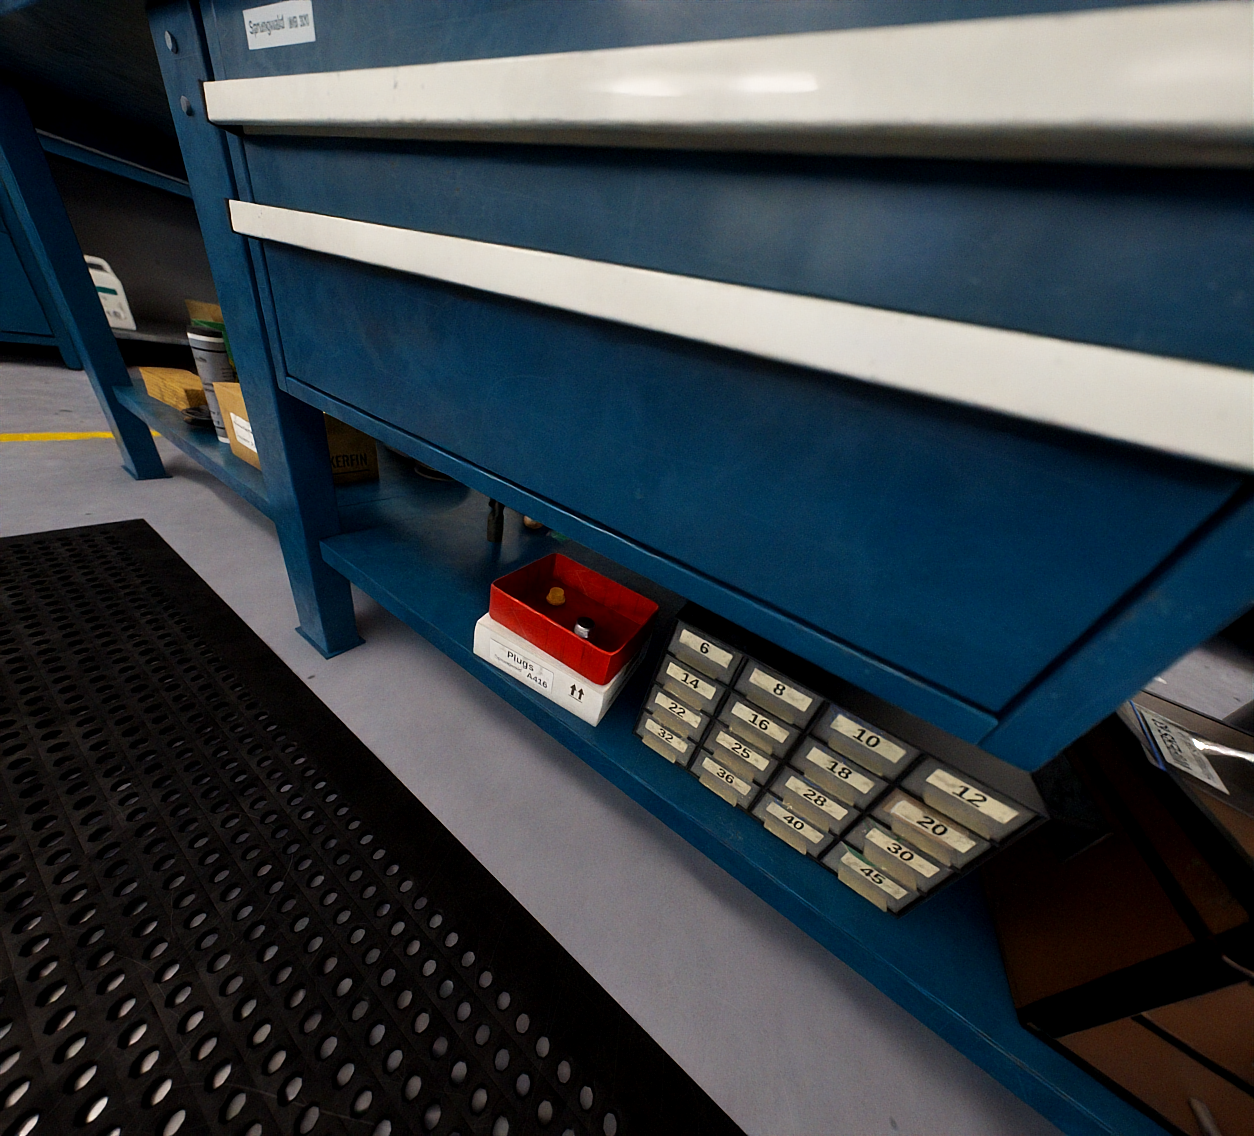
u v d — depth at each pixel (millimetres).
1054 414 148
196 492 1159
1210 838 258
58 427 1300
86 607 728
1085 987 282
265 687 677
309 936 435
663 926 524
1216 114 112
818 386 204
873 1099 435
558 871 550
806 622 256
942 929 359
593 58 188
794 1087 429
